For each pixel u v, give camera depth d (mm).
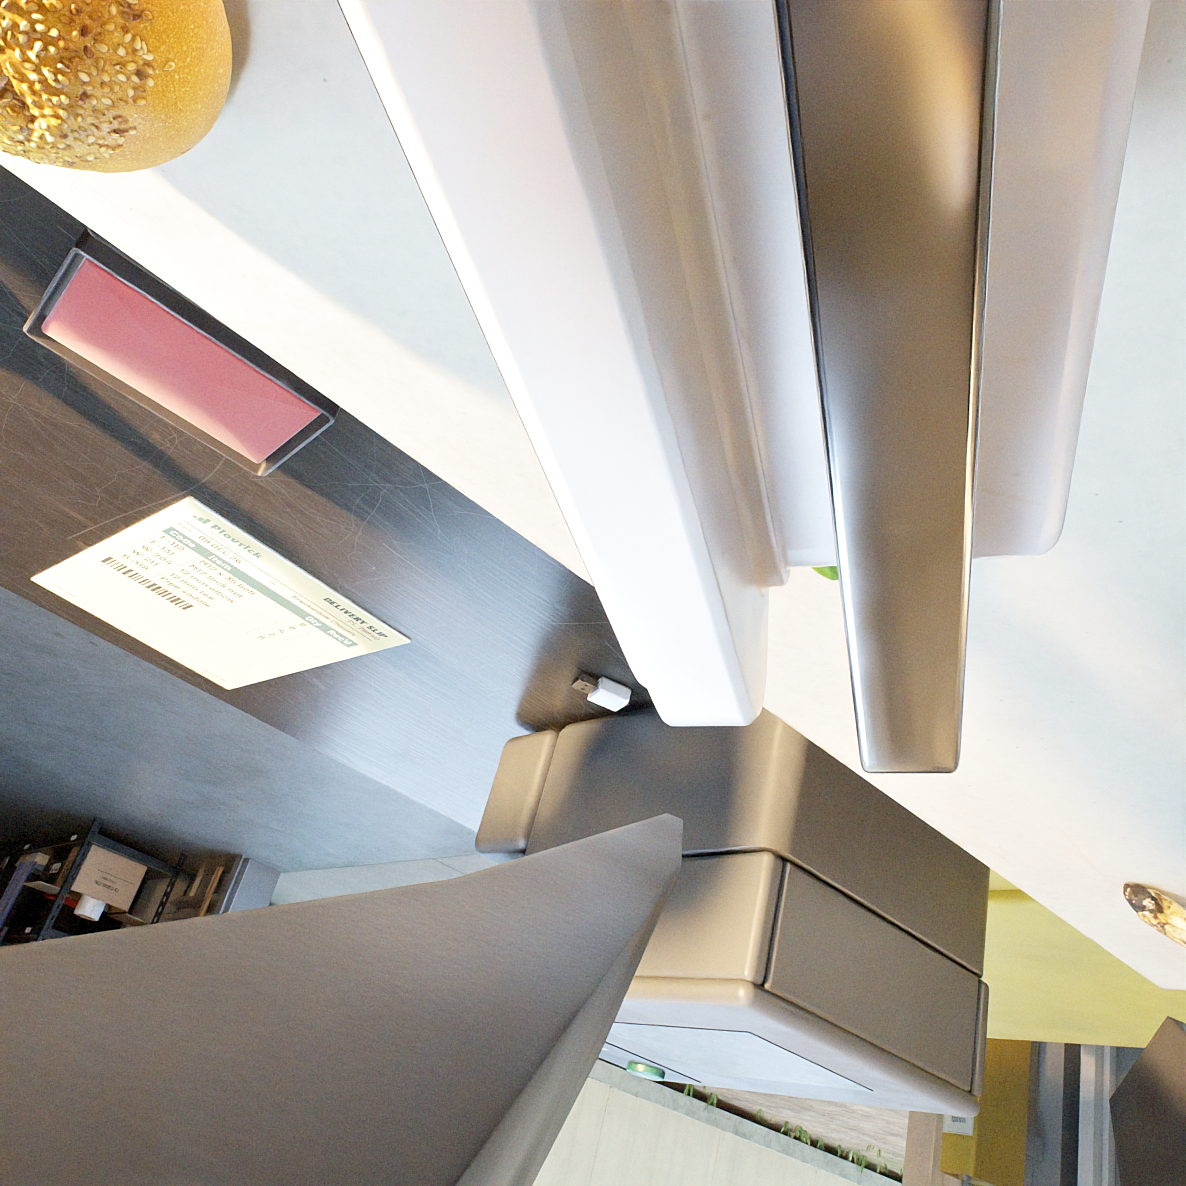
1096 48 88
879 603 100
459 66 70
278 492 537
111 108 208
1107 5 85
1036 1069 2409
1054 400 121
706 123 97
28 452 565
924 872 582
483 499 349
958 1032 570
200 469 537
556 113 72
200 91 215
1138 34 88
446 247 88
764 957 487
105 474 565
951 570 95
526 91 71
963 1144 2006
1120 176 99
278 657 710
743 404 123
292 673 732
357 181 251
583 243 81
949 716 116
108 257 402
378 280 276
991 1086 2067
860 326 73
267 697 782
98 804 5279
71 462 563
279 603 641
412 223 257
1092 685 354
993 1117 2049
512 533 517
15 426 546
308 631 664
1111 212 102
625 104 84
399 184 248
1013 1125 2086
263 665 728
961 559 93
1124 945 549
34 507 617
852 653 108
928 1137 2290
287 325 300
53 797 5386
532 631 596
